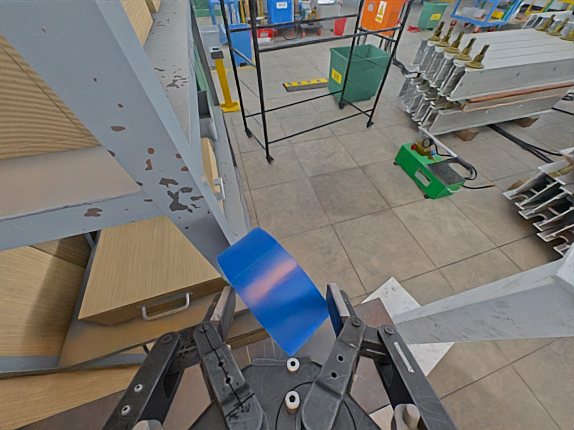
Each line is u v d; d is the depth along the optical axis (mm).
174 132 127
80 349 472
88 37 78
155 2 490
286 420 77
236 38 2760
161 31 386
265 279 144
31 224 138
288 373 93
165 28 399
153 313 519
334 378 86
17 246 149
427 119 1835
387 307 1053
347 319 124
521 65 1515
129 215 158
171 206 160
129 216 159
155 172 132
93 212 145
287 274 147
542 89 1765
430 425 75
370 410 236
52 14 71
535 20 2736
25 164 157
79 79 86
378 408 237
